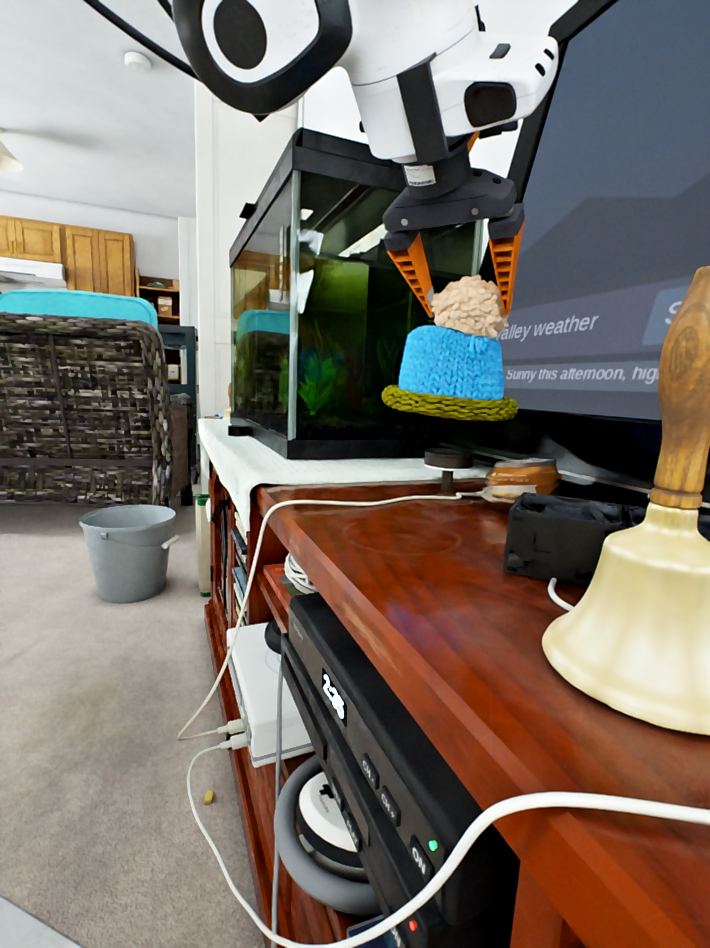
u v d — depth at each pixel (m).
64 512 2.500
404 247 0.428
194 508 2.686
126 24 0.302
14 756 0.897
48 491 2.081
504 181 0.366
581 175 0.583
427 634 0.223
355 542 0.351
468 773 0.168
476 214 0.372
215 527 1.271
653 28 0.530
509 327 0.645
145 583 1.535
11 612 1.435
